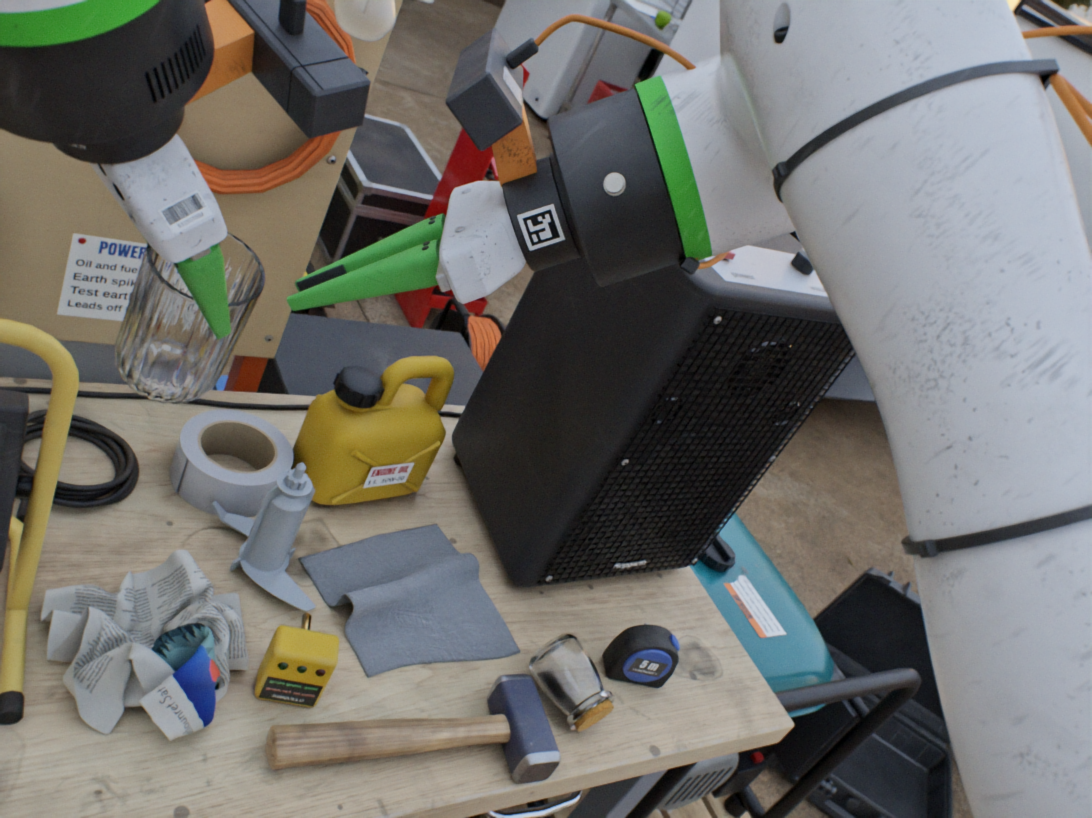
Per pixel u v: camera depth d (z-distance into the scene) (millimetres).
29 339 614
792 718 1781
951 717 343
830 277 367
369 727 811
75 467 927
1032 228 323
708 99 478
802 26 349
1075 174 3850
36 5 307
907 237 332
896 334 343
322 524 1013
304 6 409
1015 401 318
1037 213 325
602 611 1102
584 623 1072
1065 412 313
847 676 2518
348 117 424
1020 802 311
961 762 342
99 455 952
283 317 1098
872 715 1654
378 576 989
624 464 948
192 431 966
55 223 909
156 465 975
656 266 524
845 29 339
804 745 1755
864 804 2206
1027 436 314
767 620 1608
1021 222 323
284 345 1432
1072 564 302
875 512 3535
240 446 1026
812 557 3087
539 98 5476
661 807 1642
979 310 324
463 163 2883
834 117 343
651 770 987
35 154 858
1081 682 295
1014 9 2536
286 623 892
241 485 939
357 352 1502
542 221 512
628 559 1112
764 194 484
